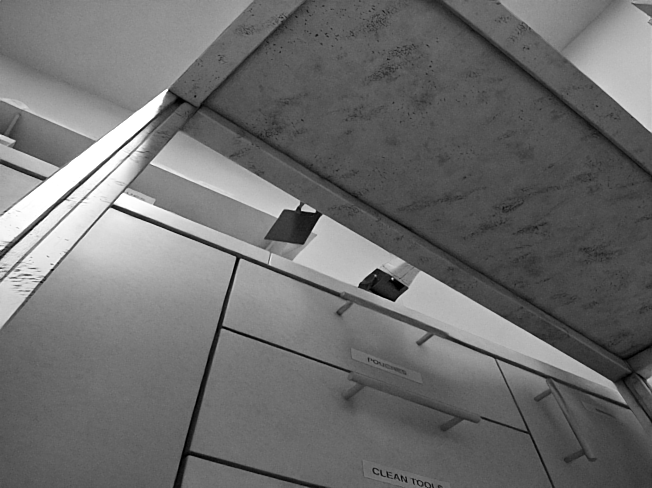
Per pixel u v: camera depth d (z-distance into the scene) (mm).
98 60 2336
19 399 389
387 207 729
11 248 273
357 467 497
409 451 552
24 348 431
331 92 636
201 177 2219
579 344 836
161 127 501
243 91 634
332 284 776
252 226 1697
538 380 847
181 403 463
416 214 736
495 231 754
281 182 663
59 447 371
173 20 2244
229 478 420
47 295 494
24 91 2098
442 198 721
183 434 436
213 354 537
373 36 599
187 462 414
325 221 2473
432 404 583
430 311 1938
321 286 758
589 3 2213
